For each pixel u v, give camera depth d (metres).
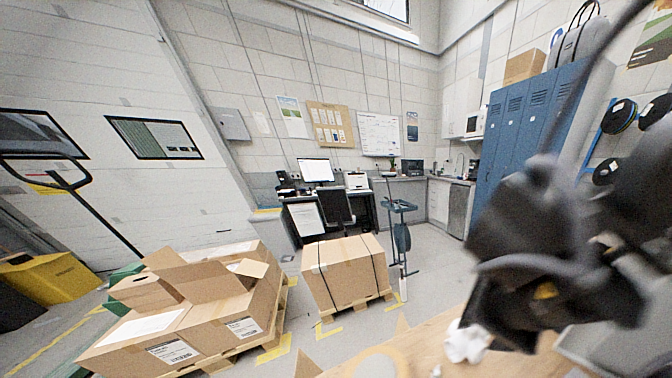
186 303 1.223
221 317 1.124
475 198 2.780
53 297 1.803
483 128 2.428
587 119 1.658
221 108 2.219
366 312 1.770
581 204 0.085
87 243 2.183
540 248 0.112
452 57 2.960
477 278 0.256
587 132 1.763
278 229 2.546
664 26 1.297
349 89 2.805
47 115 1.724
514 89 1.879
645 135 0.098
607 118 1.508
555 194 0.103
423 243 3.223
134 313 1.142
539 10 1.865
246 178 2.669
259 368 1.293
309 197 2.649
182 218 2.492
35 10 1.508
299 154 2.857
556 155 1.716
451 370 0.306
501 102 2.034
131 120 1.958
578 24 1.543
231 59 2.134
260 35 2.160
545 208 0.100
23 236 1.974
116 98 1.861
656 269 0.088
